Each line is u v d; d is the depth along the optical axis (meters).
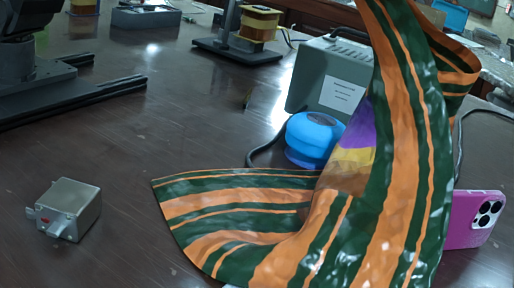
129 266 0.353
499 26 7.063
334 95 0.667
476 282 0.418
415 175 0.383
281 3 2.678
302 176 0.546
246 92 0.784
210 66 0.880
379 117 0.428
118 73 0.750
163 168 0.504
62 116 0.565
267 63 0.980
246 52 0.960
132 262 0.358
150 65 0.819
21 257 0.326
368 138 0.436
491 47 2.523
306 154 0.563
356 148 0.437
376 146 0.425
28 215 0.356
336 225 0.352
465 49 0.398
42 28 0.560
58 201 0.359
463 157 0.725
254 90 0.802
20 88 0.546
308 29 2.634
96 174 0.463
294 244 0.344
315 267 0.329
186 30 1.122
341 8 2.489
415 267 0.327
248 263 0.344
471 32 3.081
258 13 0.917
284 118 0.711
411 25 0.378
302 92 0.687
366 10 0.396
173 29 1.108
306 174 0.553
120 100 0.649
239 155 0.570
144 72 0.778
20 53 0.528
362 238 0.345
